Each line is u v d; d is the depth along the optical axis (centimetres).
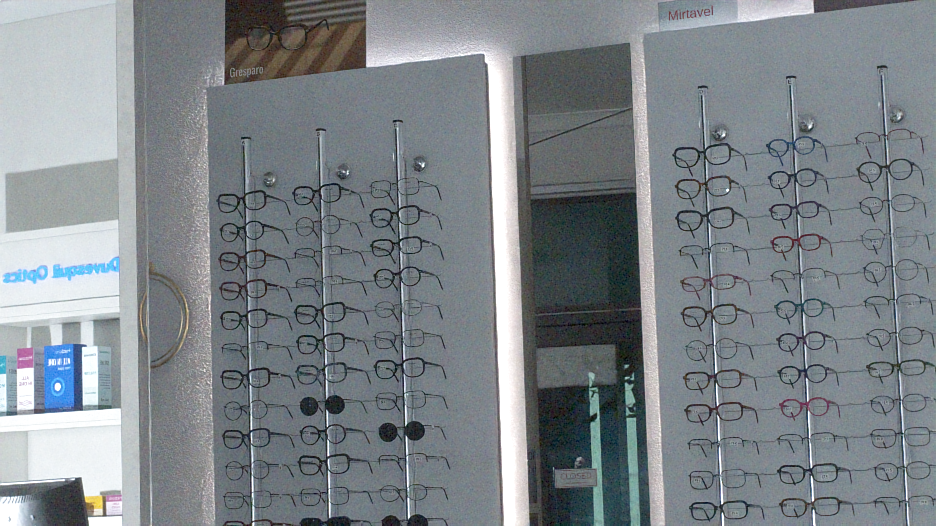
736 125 551.0
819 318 538.1
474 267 573.6
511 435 574.7
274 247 596.1
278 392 591.2
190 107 620.8
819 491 533.8
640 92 571.0
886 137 521.9
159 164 622.7
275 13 605.3
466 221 575.8
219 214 603.5
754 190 547.5
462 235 575.8
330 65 596.2
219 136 606.0
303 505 585.1
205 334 611.6
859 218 536.9
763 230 545.6
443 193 579.1
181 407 612.1
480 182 575.4
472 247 574.4
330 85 594.8
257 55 605.3
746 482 540.8
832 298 537.4
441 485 570.9
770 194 545.9
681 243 553.2
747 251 546.6
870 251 535.1
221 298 600.6
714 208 533.5
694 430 547.1
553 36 581.7
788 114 531.7
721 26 555.1
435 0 595.6
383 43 600.2
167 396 614.1
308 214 593.3
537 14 584.0
